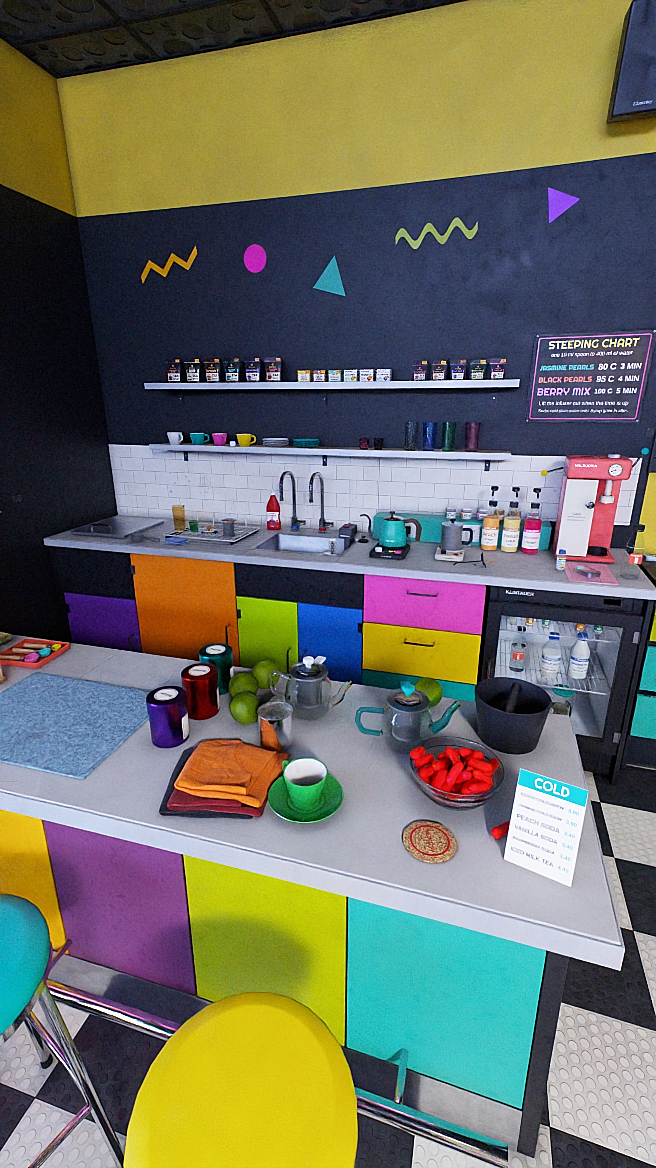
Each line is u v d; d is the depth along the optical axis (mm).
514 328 2488
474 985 1153
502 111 2264
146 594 2820
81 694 1370
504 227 2381
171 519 3297
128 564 2793
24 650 1576
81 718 1269
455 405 2661
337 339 2722
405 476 2831
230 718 1272
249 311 2803
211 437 3085
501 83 2238
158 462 3224
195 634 2812
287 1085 826
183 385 2829
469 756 1020
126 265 2913
